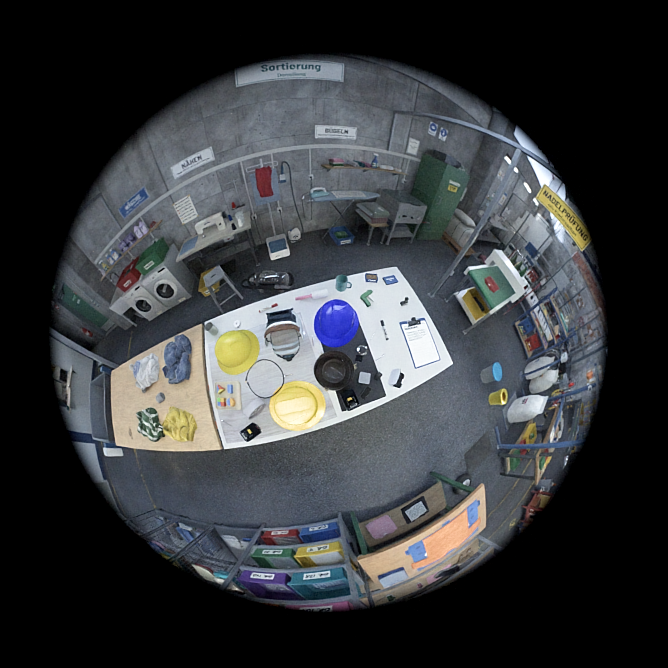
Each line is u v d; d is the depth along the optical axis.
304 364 0.975
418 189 2.127
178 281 1.831
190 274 2.226
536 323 1.530
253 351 0.967
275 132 0.997
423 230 2.696
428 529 0.463
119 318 1.598
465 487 0.708
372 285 1.220
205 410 0.821
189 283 2.173
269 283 2.066
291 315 0.888
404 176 2.013
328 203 2.380
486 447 1.324
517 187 1.555
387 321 1.101
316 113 0.839
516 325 2.062
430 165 1.550
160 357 0.932
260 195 1.595
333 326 0.933
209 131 0.592
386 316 1.116
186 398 0.835
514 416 1.287
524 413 1.100
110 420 0.551
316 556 0.536
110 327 1.902
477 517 0.387
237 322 1.054
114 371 0.793
